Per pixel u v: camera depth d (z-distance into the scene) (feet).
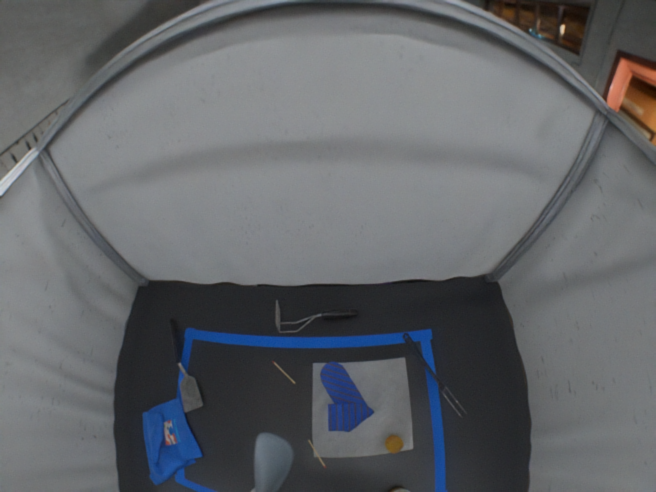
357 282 2.454
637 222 0.465
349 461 1.377
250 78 0.837
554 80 0.647
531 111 0.872
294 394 1.769
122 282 2.040
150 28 3.690
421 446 1.421
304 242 1.880
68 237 1.117
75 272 1.214
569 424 0.728
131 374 1.615
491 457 1.180
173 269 2.222
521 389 1.588
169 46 0.592
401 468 1.299
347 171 1.320
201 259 2.071
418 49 0.740
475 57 0.724
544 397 1.253
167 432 1.293
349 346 2.064
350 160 1.256
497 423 1.419
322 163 1.277
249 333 2.120
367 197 1.485
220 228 1.683
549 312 1.508
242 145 1.120
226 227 1.683
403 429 1.545
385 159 1.246
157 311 2.177
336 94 0.947
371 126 1.082
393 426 1.571
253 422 1.571
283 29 0.673
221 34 0.628
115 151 0.955
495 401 1.579
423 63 0.793
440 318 2.212
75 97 0.422
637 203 0.448
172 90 0.793
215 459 1.259
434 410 1.630
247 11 0.542
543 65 0.606
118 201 1.321
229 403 1.659
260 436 0.856
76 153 0.814
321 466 1.344
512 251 2.066
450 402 1.637
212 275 2.332
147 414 1.342
